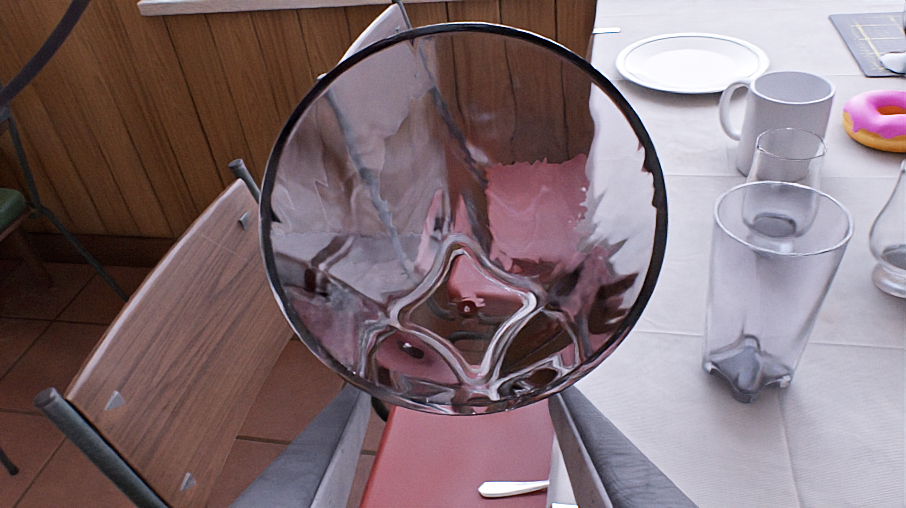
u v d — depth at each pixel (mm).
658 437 505
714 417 513
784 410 510
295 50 1507
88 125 1770
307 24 1463
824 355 546
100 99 1706
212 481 660
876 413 499
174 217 1907
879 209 680
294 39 1491
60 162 1870
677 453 493
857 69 914
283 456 126
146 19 1539
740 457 484
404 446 877
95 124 1760
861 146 771
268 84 1577
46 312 1933
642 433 510
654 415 521
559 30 1356
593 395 542
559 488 484
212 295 709
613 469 118
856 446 480
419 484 831
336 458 127
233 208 746
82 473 1476
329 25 1453
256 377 755
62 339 1835
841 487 458
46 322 1898
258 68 1556
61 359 1772
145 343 616
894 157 747
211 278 710
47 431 1583
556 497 480
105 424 551
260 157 1712
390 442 884
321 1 1386
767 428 500
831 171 740
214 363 697
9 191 1551
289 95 1582
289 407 1553
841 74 909
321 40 1479
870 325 565
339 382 1594
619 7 1196
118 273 2042
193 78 1610
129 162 1816
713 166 775
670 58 994
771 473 472
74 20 245
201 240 703
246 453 1466
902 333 554
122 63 1627
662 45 1021
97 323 1871
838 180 726
